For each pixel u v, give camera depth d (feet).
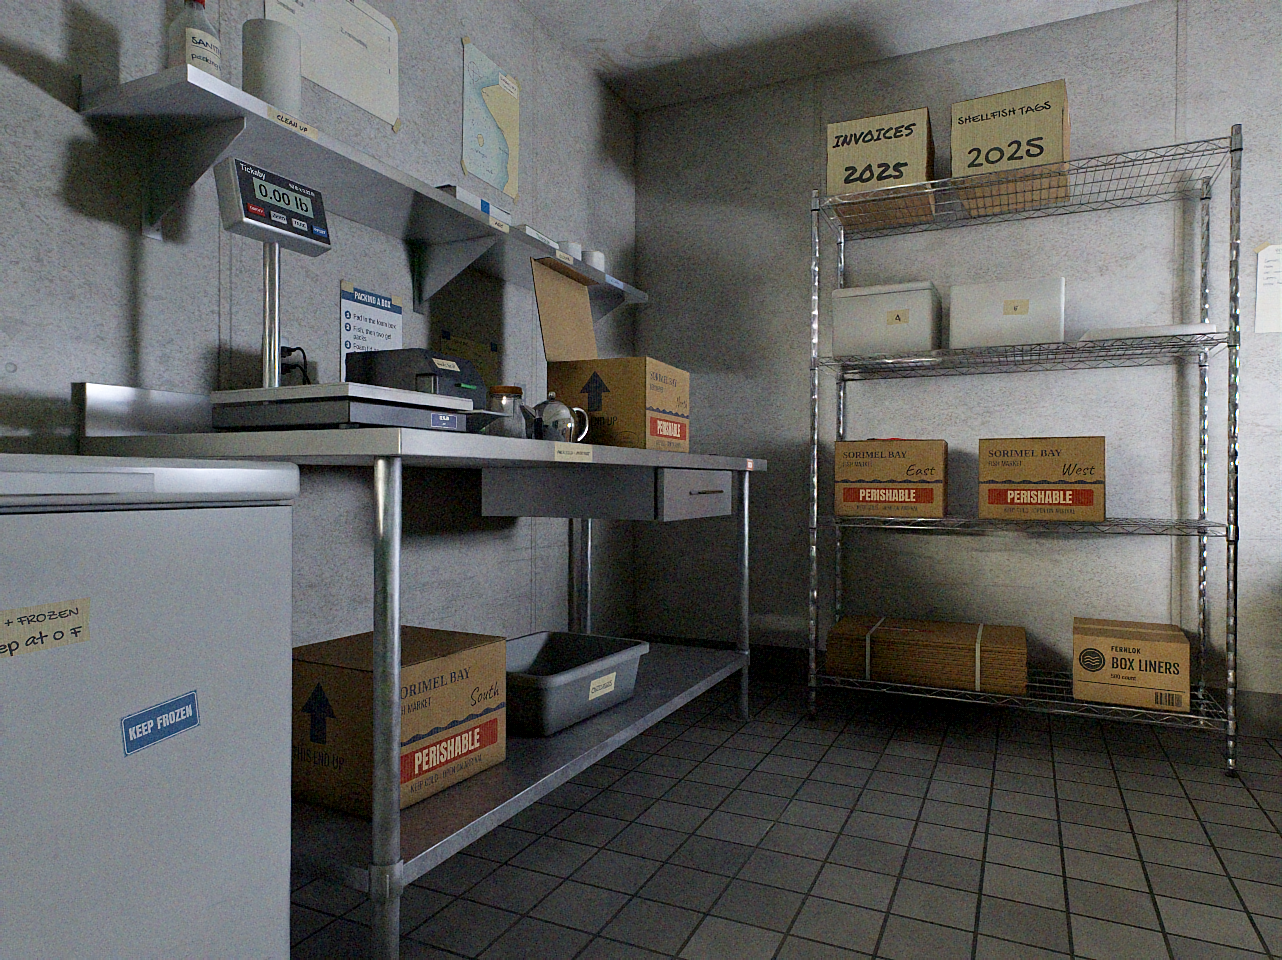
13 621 2.849
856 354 9.219
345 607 6.818
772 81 10.895
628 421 7.136
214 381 5.711
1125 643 7.980
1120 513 9.203
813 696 9.156
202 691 3.502
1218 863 5.804
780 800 6.874
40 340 4.712
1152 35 9.073
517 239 7.359
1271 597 8.620
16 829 2.867
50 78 4.758
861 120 8.984
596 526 10.793
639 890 5.356
